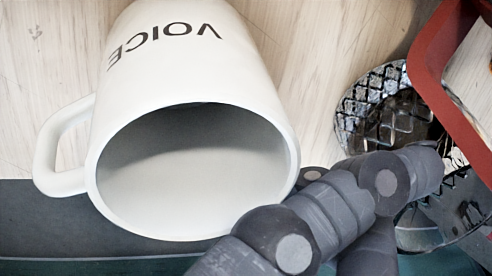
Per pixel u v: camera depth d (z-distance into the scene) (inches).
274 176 7.13
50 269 59.23
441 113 6.94
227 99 5.32
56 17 7.71
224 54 6.09
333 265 7.72
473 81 11.30
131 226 6.69
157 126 8.96
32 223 54.51
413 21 9.52
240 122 8.60
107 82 6.14
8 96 8.60
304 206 5.18
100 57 8.54
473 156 6.17
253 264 4.57
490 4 6.82
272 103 5.83
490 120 12.69
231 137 8.58
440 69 8.13
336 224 5.12
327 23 9.13
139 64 5.85
